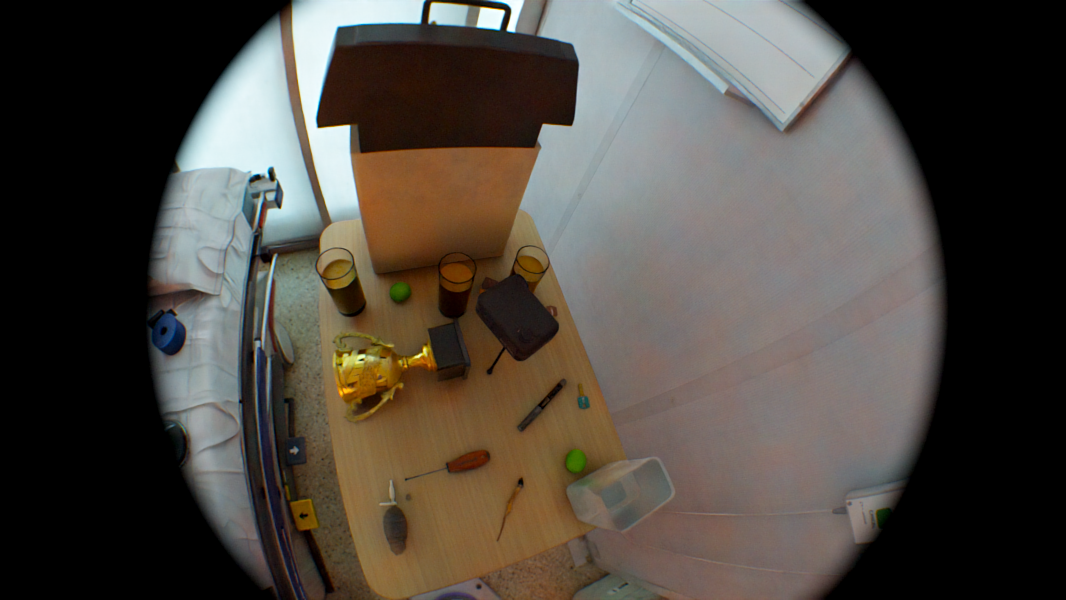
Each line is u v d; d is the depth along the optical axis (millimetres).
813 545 361
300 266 1340
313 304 1286
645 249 671
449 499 476
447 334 522
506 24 317
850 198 298
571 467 536
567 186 909
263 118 773
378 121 343
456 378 577
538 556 1106
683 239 573
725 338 520
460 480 496
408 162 419
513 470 531
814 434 379
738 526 512
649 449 751
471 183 504
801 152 343
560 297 736
